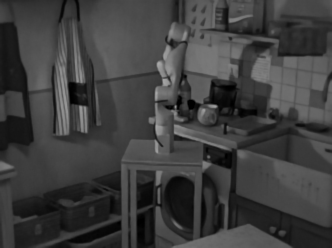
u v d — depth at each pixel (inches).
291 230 118.41
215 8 152.68
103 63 149.61
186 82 141.60
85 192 150.07
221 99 138.85
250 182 122.72
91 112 148.84
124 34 152.25
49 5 135.34
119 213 145.98
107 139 155.85
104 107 152.87
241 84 150.59
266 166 118.78
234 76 151.09
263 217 123.15
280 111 137.87
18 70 130.30
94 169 154.98
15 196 140.00
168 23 161.97
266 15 141.52
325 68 132.08
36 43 135.15
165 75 134.21
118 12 149.40
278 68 141.36
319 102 134.84
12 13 127.57
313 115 136.62
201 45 158.61
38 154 141.98
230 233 86.03
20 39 132.12
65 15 138.87
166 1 159.75
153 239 152.10
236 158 126.32
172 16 162.44
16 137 134.63
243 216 127.20
